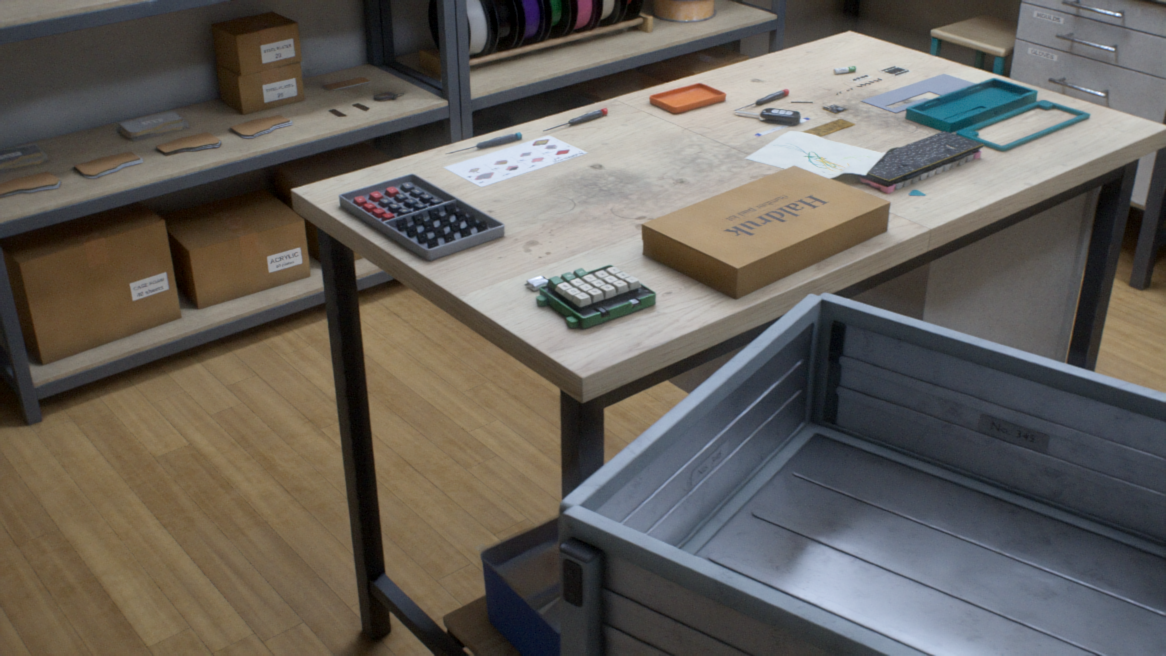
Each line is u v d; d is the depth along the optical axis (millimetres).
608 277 1681
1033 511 1326
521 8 3567
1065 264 2339
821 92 2369
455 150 2133
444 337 3334
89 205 2885
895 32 4767
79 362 3037
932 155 2048
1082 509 1312
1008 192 1980
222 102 3384
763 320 1701
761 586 992
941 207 1933
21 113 3123
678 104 2305
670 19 3999
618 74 4117
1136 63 3349
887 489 1360
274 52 3290
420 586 2508
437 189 1959
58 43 3116
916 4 4657
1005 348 1299
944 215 1909
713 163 2082
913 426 1390
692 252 1721
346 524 2673
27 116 3135
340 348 2088
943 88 2380
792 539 1290
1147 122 2233
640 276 1744
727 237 1743
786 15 4682
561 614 1098
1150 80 3334
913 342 1346
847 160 2088
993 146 2128
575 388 1541
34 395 2969
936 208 1930
